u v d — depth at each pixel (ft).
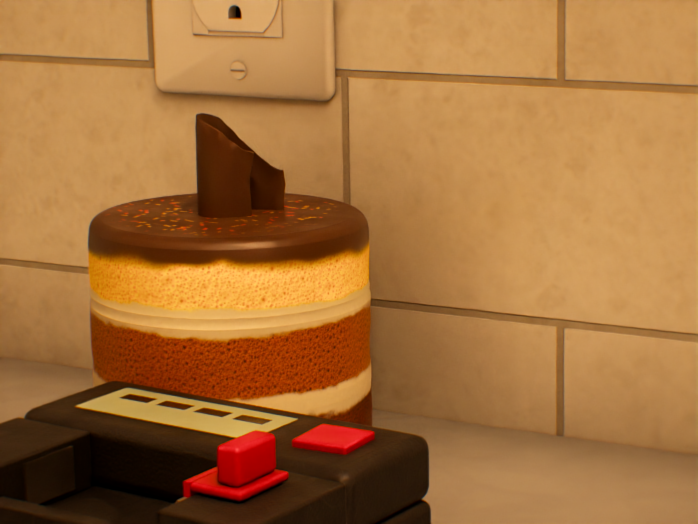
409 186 2.060
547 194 1.983
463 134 2.017
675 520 1.760
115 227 1.875
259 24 2.092
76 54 2.242
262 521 1.470
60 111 2.269
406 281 2.083
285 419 1.703
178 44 2.155
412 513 1.648
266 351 1.832
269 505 1.505
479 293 2.043
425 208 2.055
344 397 1.895
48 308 2.334
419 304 2.081
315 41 2.068
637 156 1.927
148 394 1.789
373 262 2.099
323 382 1.871
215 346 1.825
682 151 1.903
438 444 1.996
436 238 2.056
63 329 2.329
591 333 1.988
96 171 2.260
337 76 2.078
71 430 1.709
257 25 2.094
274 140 2.132
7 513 1.595
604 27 1.919
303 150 2.116
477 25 1.986
